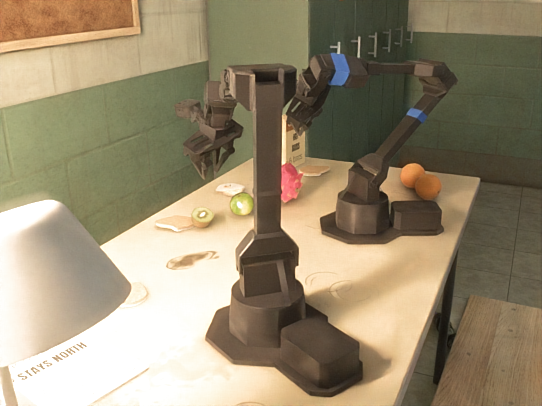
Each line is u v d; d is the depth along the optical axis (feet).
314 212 4.952
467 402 4.055
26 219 1.635
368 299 3.567
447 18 12.347
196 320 3.364
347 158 9.405
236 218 4.843
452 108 12.936
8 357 1.519
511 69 12.131
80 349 3.061
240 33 7.516
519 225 10.743
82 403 2.653
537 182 12.660
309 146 7.706
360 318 3.363
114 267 1.858
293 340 2.852
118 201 6.519
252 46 7.505
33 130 5.242
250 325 3.013
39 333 1.549
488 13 11.961
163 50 6.895
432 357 6.945
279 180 2.887
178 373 2.897
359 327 3.274
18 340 1.530
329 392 2.702
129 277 3.872
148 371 2.913
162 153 7.178
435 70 4.244
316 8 7.260
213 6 7.551
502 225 10.754
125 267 4.012
